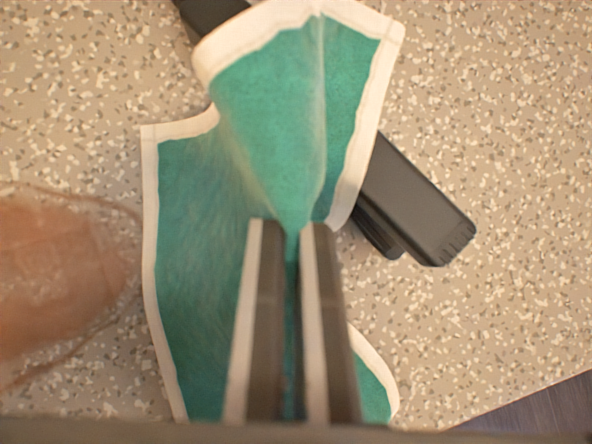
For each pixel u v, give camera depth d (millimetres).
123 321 188
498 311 216
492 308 216
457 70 212
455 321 213
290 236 105
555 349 222
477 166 214
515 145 217
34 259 181
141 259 189
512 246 217
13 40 180
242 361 72
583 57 223
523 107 218
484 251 215
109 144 186
